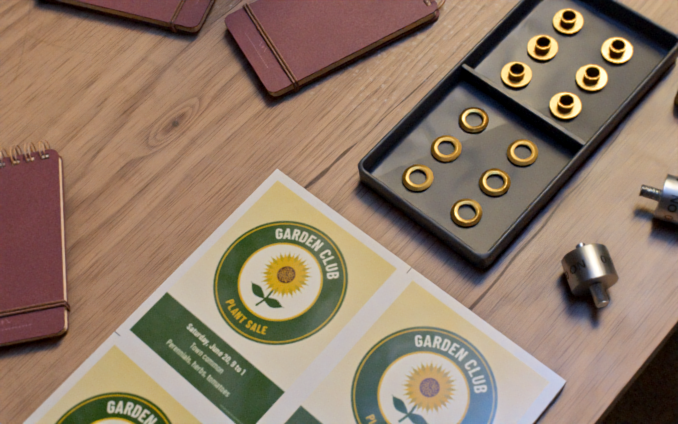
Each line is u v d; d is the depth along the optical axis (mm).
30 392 582
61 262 608
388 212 613
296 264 595
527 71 643
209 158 644
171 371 571
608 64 643
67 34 704
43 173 638
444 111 639
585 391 549
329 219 606
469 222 598
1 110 679
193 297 591
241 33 675
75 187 644
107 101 673
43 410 568
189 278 597
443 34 671
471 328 565
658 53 643
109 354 580
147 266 612
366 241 597
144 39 694
